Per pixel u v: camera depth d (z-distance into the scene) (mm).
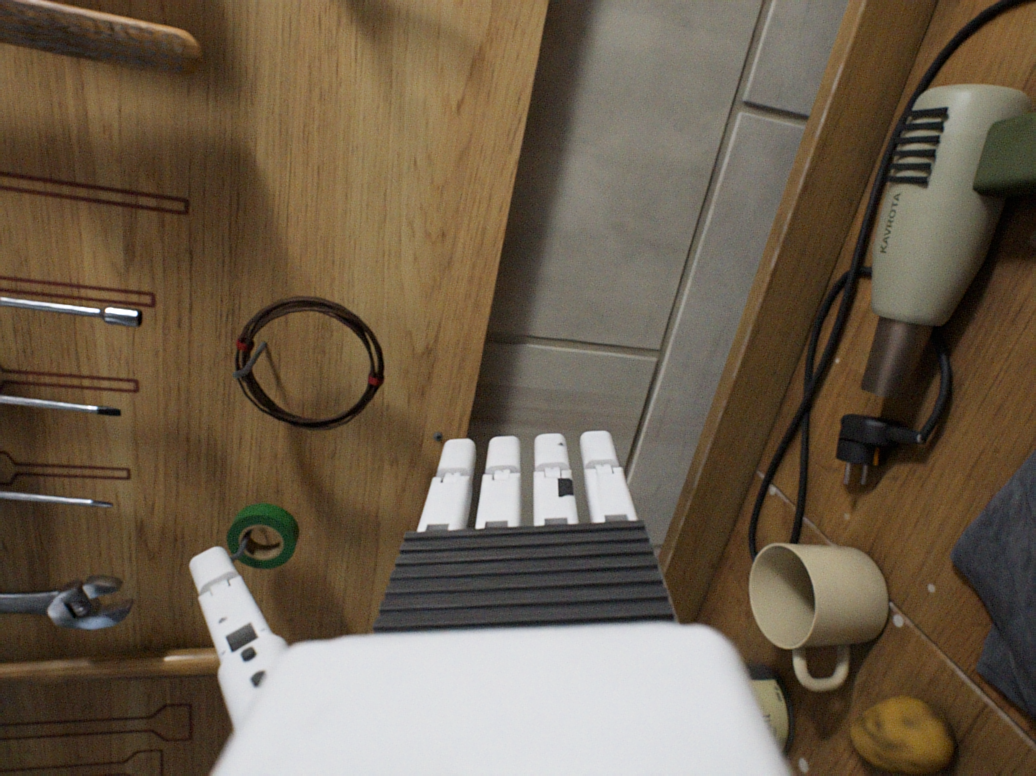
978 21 503
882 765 484
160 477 611
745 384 671
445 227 569
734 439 699
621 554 182
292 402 608
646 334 689
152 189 507
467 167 552
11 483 582
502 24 510
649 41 564
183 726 748
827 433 628
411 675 85
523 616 158
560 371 684
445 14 499
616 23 553
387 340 602
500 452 277
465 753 72
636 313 676
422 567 185
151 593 663
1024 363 455
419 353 614
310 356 593
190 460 611
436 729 76
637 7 551
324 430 627
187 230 525
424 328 605
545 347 669
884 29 544
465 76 521
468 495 253
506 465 266
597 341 680
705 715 75
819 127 571
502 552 187
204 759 778
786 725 632
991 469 471
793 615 598
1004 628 433
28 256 508
